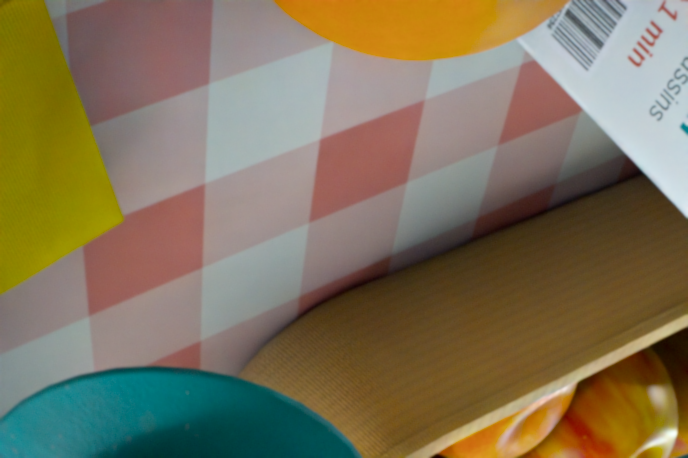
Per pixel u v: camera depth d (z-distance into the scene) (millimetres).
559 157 398
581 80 266
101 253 292
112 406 91
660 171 257
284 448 95
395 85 316
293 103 296
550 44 270
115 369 91
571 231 406
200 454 93
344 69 298
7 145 220
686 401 513
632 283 389
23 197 232
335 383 347
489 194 388
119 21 242
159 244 304
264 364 361
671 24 249
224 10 258
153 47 253
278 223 329
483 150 366
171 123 274
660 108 254
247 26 266
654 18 251
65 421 92
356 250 364
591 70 264
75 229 252
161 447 92
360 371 348
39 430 93
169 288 320
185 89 269
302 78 291
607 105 263
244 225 320
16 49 208
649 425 449
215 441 93
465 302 374
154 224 297
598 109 264
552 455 448
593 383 447
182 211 300
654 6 251
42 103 221
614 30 258
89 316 307
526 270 388
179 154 284
